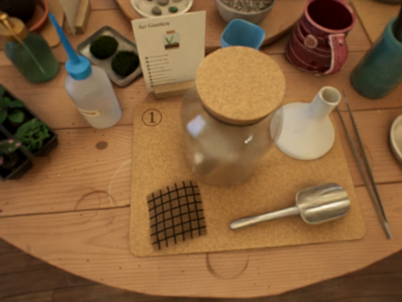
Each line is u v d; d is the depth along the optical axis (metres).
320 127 0.431
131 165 0.454
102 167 0.451
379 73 0.476
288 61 0.562
